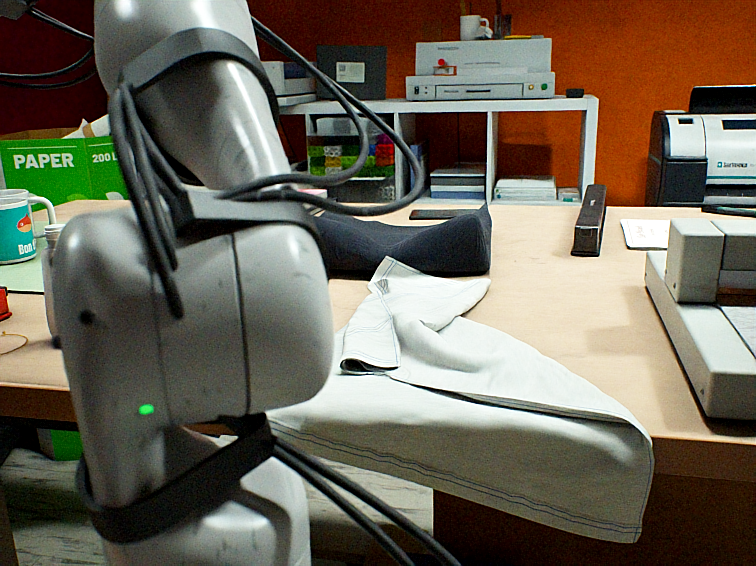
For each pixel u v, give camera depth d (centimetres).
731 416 58.1
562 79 309.9
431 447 61.2
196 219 26.1
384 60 284.9
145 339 25.2
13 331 85.3
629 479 57.0
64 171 212.4
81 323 24.8
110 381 25.2
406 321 75.2
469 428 60.3
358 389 66.5
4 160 210.6
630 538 59.3
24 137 243.6
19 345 80.8
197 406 27.2
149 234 25.0
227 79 34.5
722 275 73.9
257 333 26.3
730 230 71.5
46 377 71.9
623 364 71.1
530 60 265.3
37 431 245.3
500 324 83.1
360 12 320.0
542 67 264.5
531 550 119.3
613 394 64.8
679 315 71.0
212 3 38.1
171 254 25.6
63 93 326.1
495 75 257.4
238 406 28.0
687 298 72.8
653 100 304.5
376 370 69.8
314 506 210.9
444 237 100.1
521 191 272.2
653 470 56.9
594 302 89.9
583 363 71.7
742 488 108.3
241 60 35.6
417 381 67.2
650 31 297.1
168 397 26.3
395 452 62.2
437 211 145.1
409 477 62.5
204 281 25.8
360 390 66.3
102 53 38.3
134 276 25.3
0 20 286.8
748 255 70.8
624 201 319.0
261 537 29.4
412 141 300.2
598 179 318.7
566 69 308.4
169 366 25.7
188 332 25.6
